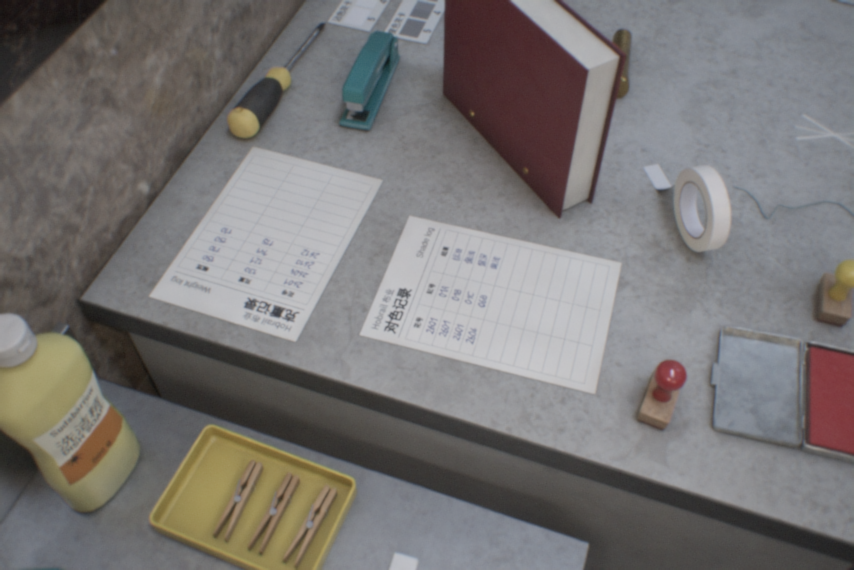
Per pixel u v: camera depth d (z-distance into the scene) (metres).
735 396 0.696
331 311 0.752
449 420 0.691
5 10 0.583
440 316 0.747
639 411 0.673
